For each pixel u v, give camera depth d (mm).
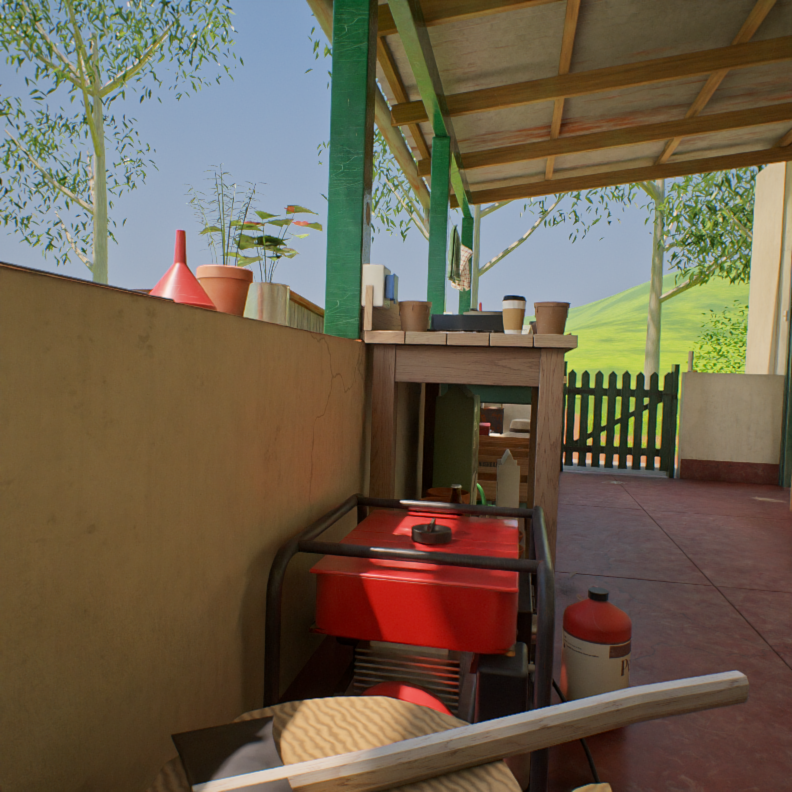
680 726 1433
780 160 4911
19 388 539
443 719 690
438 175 3472
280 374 1125
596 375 5170
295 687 1270
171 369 771
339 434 1512
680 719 1463
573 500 4029
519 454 3366
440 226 3480
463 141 4398
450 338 1646
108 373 654
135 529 712
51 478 580
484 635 998
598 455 5188
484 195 5353
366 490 1813
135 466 706
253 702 1063
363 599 1034
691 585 2426
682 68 3292
